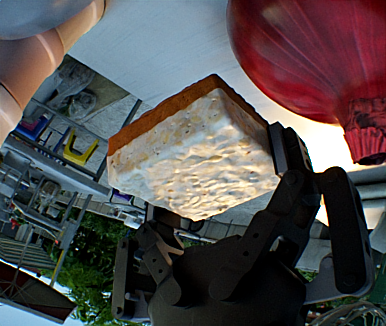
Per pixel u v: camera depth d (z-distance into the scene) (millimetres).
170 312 130
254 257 114
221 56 173
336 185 113
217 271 129
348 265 92
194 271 137
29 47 115
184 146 132
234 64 177
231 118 122
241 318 107
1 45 101
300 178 127
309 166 145
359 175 254
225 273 116
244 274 111
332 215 108
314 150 243
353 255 93
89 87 1336
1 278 3470
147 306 143
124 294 155
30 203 1114
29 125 2879
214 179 157
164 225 184
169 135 138
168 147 135
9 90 113
